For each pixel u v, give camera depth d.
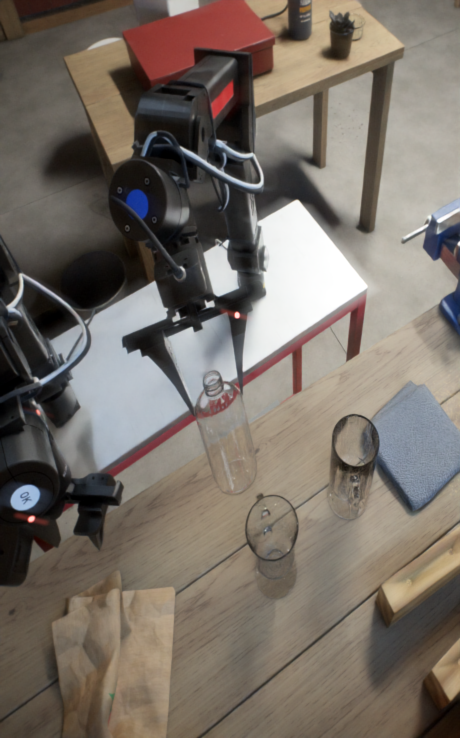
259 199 2.633
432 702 0.715
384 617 0.760
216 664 0.736
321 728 0.698
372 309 2.278
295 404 0.952
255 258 0.986
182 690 0.719
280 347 1.050
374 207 2.427
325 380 0.979
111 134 1.630
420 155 2.833
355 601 0.781
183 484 0.871
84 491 0.556
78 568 0.800
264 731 0.696
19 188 2.652
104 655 0.706
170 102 0.533
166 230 0.505
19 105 3.018
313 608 0.775
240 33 1.750
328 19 2.020
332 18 1.814
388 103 2.085
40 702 0.710
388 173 2.751
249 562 0.808
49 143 2.843
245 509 0.851
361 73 1.887
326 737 0.693
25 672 0.728
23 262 2.393
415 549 0.821
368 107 3.057
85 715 0.671
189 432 1.963
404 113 3.031
